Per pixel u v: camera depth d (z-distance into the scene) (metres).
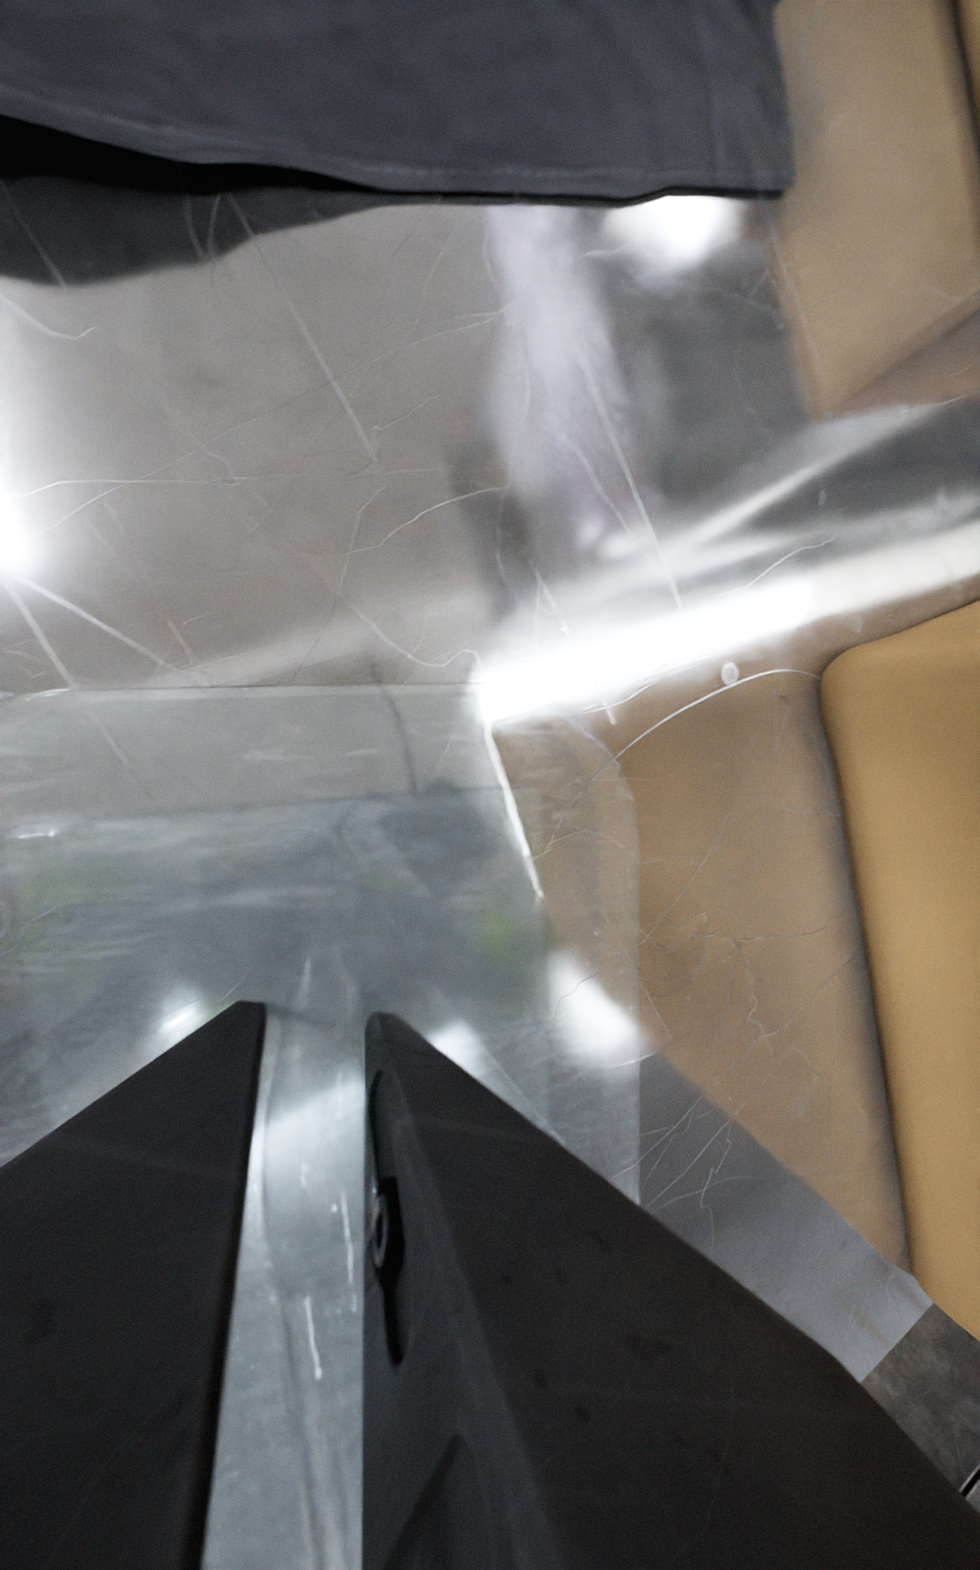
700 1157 0.102
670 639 0.090
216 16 0.057
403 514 0.073
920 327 0.110
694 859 0.095
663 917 0.093
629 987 0.092
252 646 0.067
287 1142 0.072
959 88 0.111
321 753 0.071
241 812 0.068
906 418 0.110
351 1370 0.078
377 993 0.076
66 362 0.057
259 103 0.059
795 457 0.098
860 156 0.100
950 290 0.113
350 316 0.068
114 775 0.062
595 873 0.088
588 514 0.083
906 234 0.107
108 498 0.060
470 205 0.072
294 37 0.061
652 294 0.084
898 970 0.107
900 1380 0.795
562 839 0.085
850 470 0.104
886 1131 0.125
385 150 0.066
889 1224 0.129
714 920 0.098
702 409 0.090
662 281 0.085
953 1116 0.106
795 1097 0.111
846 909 0.112
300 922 0.071
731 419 0.092
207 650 0.065
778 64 0.088
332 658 0.071
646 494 0.086
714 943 0.098
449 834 0.078
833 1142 0.117
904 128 0.105
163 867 0.065
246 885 0.069
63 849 0.061
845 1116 0.118
